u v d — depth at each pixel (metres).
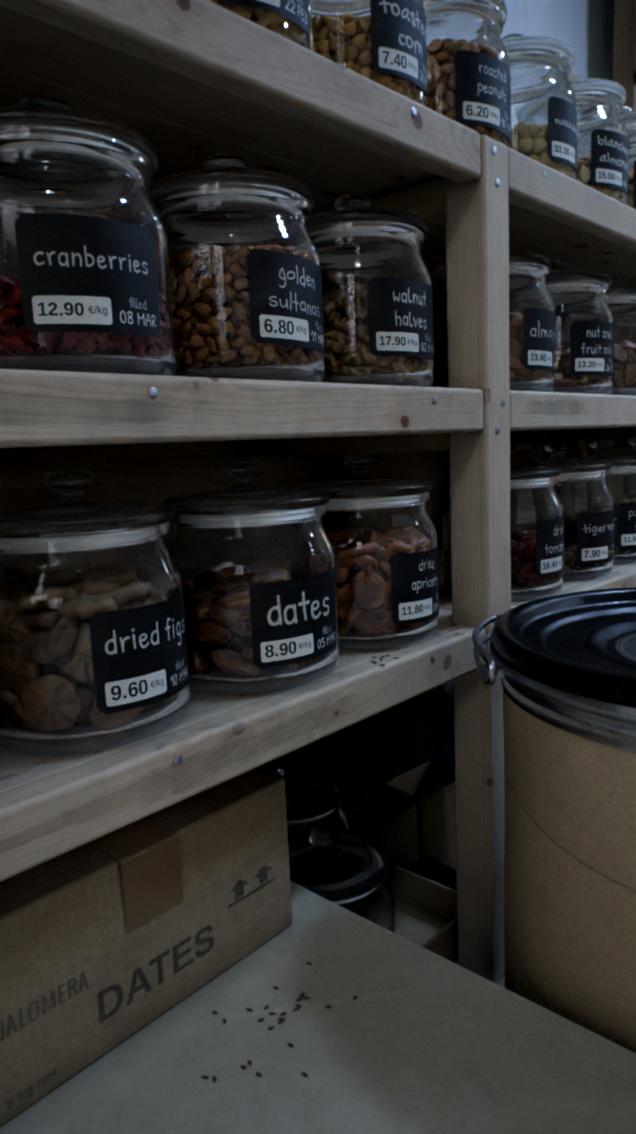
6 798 0.424
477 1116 0.457
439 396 0.675
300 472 1.072
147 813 0.479
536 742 0.560
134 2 0.433
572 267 1.179
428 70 0.730
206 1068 0.501
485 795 0.792
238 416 0.509
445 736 1.390
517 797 0.604
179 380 0.474
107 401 0.438
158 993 0.544
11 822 0.414
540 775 0.561
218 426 0.498
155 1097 0.481
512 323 0.830
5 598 0.483
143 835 0.543
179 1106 0.473
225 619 0.578
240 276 0.548
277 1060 0.505
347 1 1.088
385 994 0.562
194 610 0.593
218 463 0.965
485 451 0.738
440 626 0.775
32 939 0.469
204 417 0.489
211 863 0.572
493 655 0.606
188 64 0.470
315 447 0.897
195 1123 0.461
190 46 0.462
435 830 1.181
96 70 0.511
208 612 0.589
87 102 0.557
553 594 0.904
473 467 0.749
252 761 0.541
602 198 0.882
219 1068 0.501
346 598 0.698
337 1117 0.461
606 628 0.667
